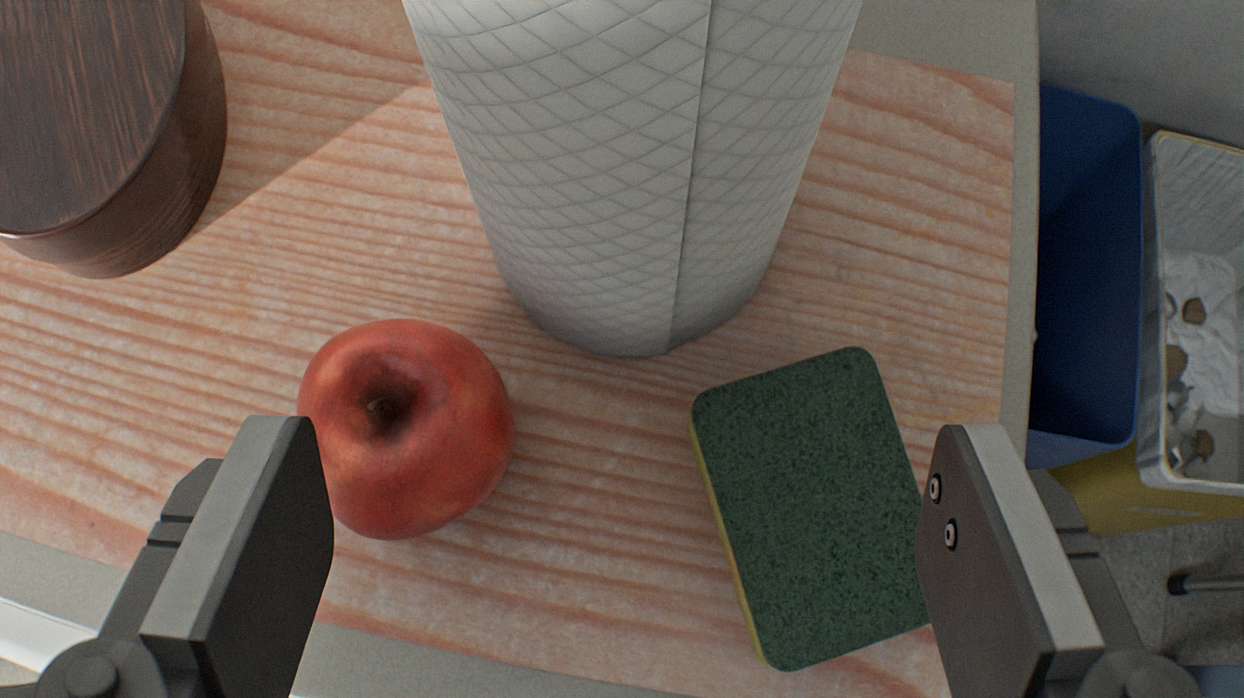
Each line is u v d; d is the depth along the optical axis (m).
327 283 0.376
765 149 0.228
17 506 0.356
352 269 0.377
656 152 0.207
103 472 0.359
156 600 0.085
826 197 0.380
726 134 0.209
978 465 0.102
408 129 0.392
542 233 0.265
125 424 0.364
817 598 0.311
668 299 0.304
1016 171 0.382
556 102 0.191
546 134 0.205
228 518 0.095
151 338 0.372
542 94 0.189
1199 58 0.792
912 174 0.382
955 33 0.399
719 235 0.268
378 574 0.348
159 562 0.095
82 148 0.328
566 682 0.337
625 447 0.357
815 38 0.189
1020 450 0.354
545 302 0.329
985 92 0.391
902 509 0.317
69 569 0.350
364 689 0.338
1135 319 0.785
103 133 0.330
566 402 0.362
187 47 0.341
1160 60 0.814
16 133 0.332
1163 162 0.866
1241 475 0.945
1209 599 1.189
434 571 0.348
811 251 0.374
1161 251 0.793
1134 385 0.767
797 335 0.366
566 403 0.362
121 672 0.076
